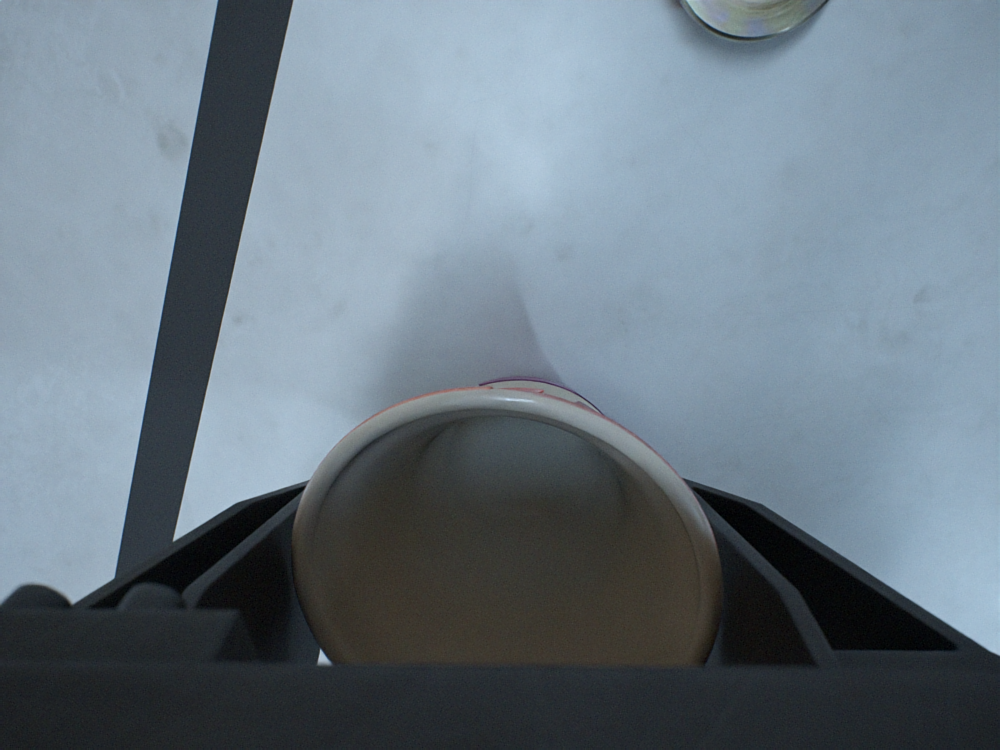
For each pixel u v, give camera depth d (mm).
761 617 58
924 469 110
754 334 106
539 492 118
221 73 105
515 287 110
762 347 107
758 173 98
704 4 83
